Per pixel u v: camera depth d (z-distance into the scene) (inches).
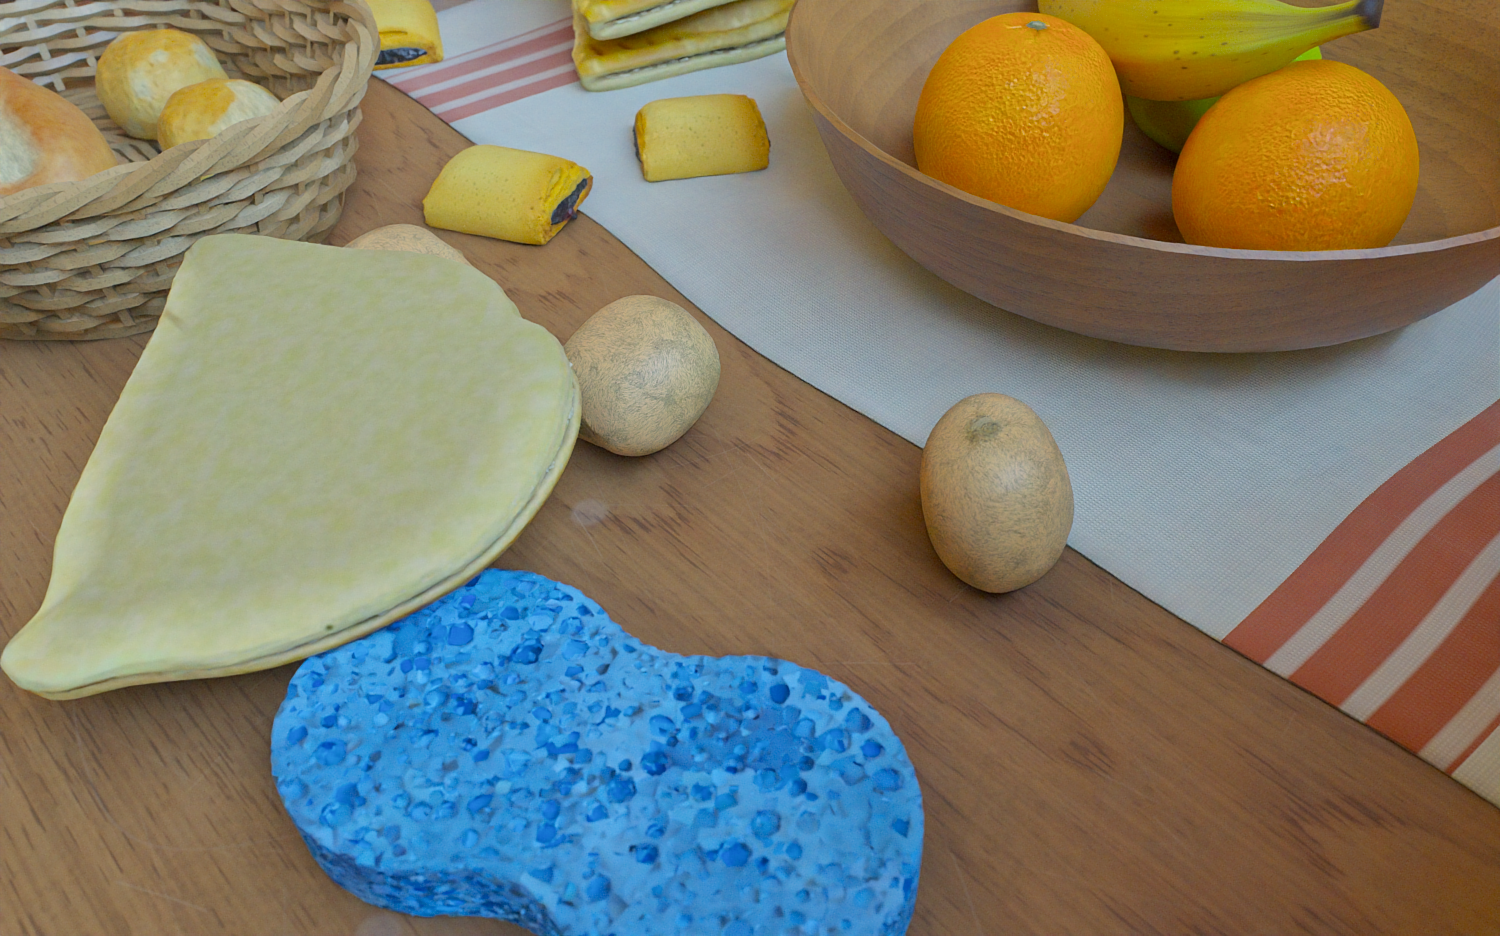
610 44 21.34
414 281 13.64
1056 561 12.42
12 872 10.64
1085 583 12.89
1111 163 16.03
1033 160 15.41
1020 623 12.50
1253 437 14.47
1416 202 16.79
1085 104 15.33
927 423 14.71
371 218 18.41
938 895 10.36
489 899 10.02
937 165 16.10
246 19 20.37
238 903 10.40
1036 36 15.52
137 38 19.06
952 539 12.00
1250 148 14.52
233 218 15.76
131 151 19.65
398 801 10.18
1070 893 10.35
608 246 17.75
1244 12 14.82
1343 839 10.68
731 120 18.88
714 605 12.74
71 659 10.99
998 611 12.62
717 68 21.88
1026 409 12.18
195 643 10.90
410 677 11.06
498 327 12.94
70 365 15.89
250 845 10.80
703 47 21.53
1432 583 12.75
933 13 19.37
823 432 14.70
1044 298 13.67
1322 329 13.27
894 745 10.45
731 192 18.71
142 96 18.90
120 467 12.47
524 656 11.38
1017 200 15.78
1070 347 15.79
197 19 20.86
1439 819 10.80
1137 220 17.48
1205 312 12.97
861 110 17.97
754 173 19.14
